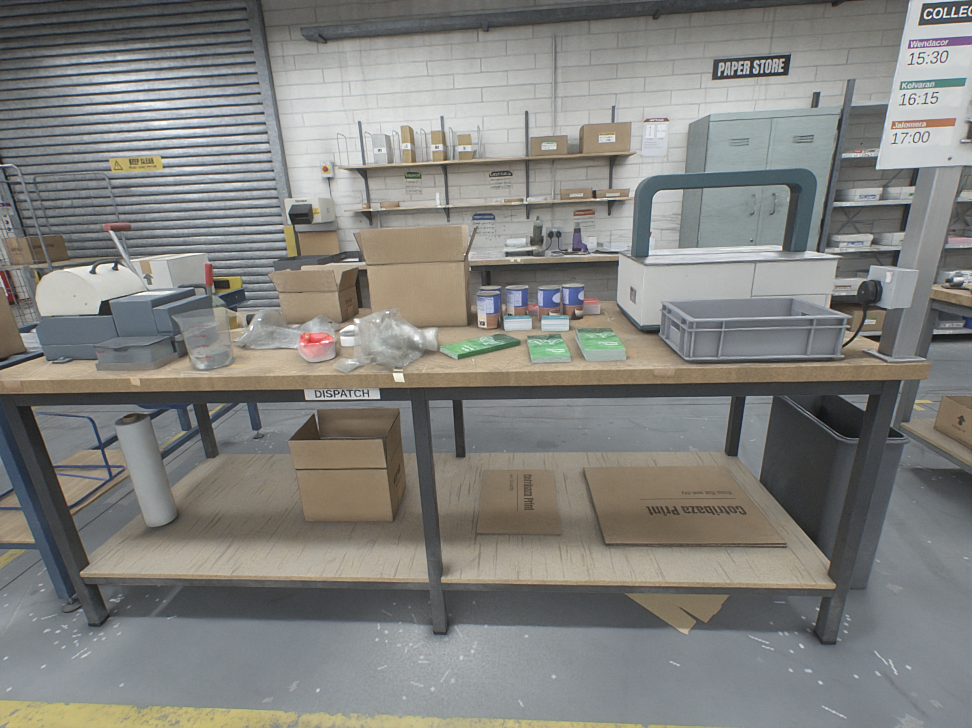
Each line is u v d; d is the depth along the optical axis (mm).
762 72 3799
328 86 4041
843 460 1422
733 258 1333
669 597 1560
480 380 1155
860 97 3813
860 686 1258
